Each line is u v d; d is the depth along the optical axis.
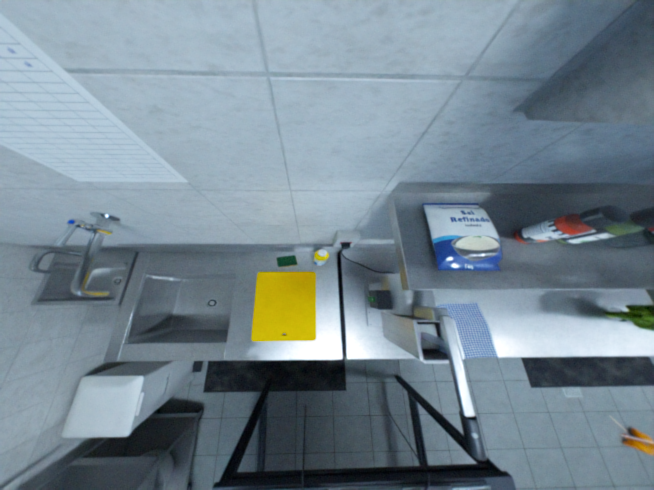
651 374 1.499
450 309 0.788
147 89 0.180
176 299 1.006
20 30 0.139
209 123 0.217
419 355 0.407
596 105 0.151
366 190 0.363
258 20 0.135
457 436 0.851
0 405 0.731
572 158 0.277
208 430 1.332
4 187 0.348
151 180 0.325
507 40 0.146
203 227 0.570
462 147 0.255
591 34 0.143
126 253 0.866
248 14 0.132
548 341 0.754
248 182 0.335
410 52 0.153
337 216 0.490
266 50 0.152
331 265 0.845
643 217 0.247
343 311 0.796
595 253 0.330
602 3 0.127
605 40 0.145
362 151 0.262
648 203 0.369
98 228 0.452
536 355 0.735
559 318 0.785
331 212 0.465
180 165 0.289
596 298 0.816
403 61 0.159
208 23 0.136
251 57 0.156
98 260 0.852
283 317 0.752
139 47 0.149
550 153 0.267
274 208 0.441
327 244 0.773
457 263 0.301
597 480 1.280
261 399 1.177
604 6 0.129
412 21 0.136
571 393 1.450
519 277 0.313
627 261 0.326
